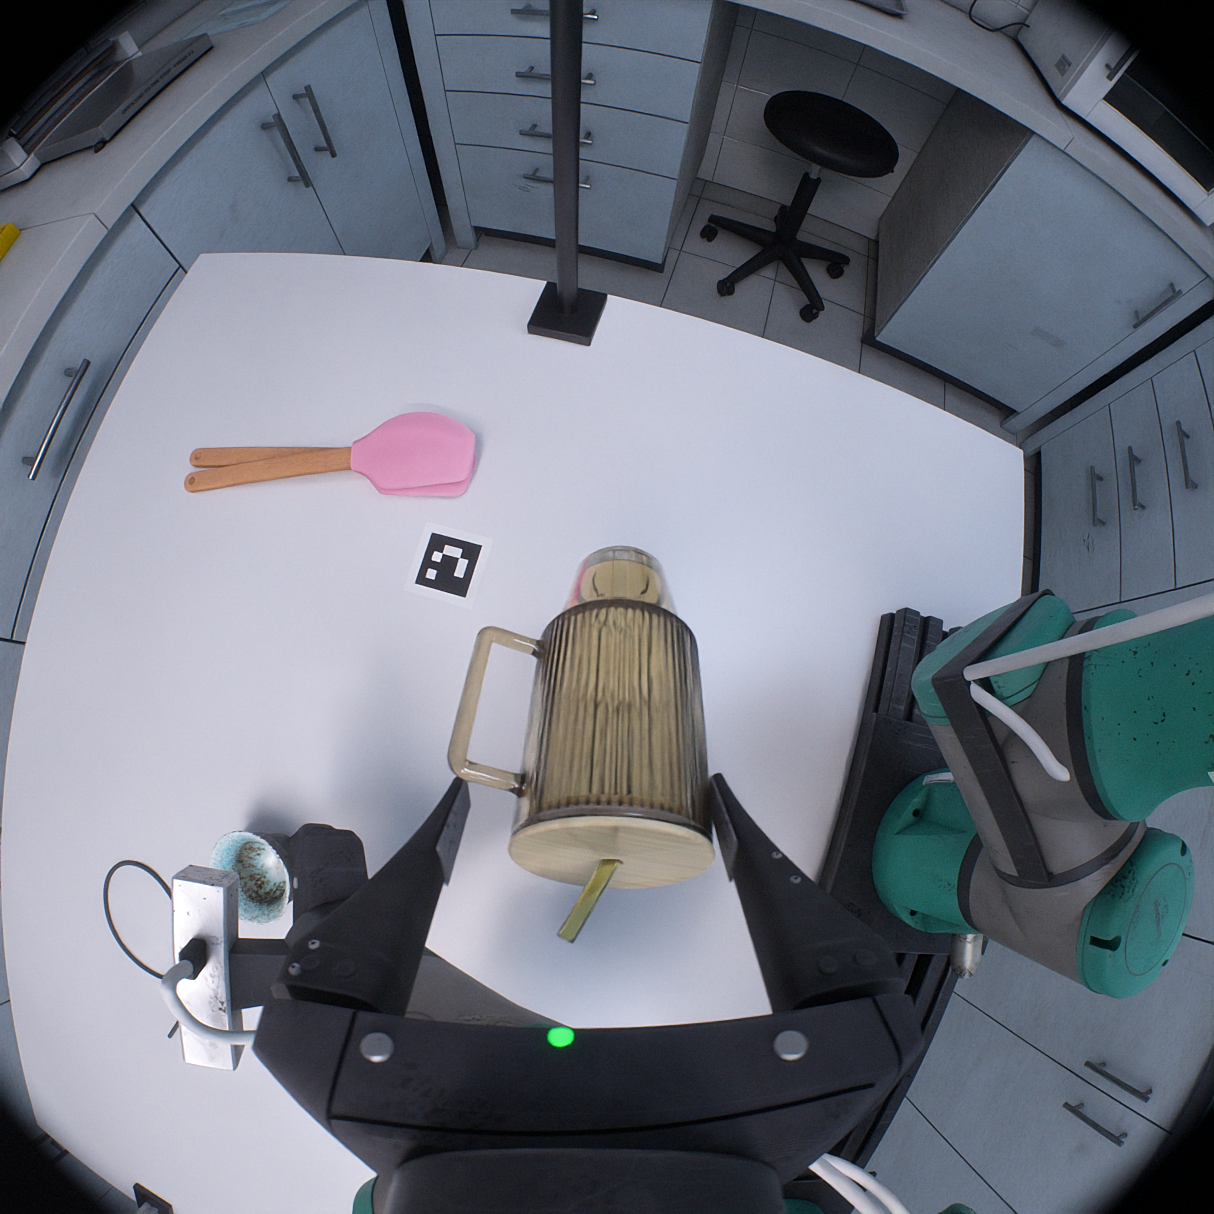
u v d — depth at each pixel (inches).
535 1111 2.38
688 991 14.70
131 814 14.37
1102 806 5.84
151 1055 12.62
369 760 15.34
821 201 55.16
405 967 3.99
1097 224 24.73
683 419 17.57
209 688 15.32
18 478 16.45
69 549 15.65
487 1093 2.48
